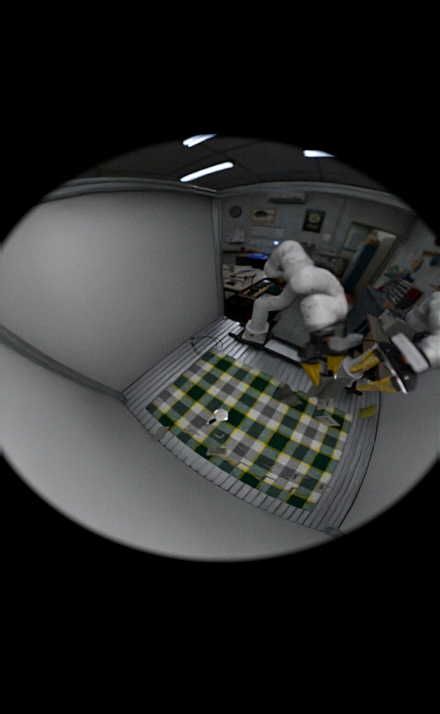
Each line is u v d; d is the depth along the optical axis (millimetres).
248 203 1991
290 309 2354
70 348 288
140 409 498
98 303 303
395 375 176
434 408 167
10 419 65
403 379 152
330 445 361
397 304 957
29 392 129
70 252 170
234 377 604
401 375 158
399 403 326
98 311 316
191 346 745
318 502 215
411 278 800
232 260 3658
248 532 114
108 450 190
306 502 224
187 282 534
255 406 507
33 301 158
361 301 1608
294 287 288
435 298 130
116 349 434
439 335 99
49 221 91
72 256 180
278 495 261
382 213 823
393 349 187
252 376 605
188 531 85
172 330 635
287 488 275
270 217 2081
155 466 246
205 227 404
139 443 308
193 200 283
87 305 280
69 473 81
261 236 2607
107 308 334
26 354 170
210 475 329
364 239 2897
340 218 1359
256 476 320
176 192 225
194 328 772
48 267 151
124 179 113
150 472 210
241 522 146
